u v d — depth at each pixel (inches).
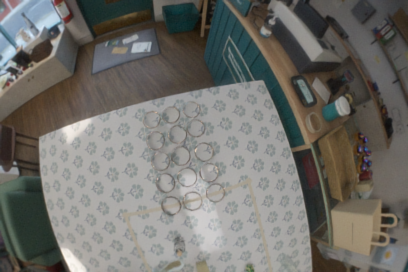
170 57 64.09
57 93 50.24
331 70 27.87
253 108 24.73
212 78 64.10
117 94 55.44
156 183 19.16
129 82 57.68
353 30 39.54
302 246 19.06
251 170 21.77
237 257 17.58
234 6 29.11
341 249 19.04
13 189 17.18
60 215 14.39
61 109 48.93
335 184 20.01
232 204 19.97
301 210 21.07
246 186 20.99
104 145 19.27
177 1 61.44
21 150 38.00
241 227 19.13
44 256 14.81
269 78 28.30
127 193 18.10
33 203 21.04
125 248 15.54
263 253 18.16
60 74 48.10
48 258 15.58
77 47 57.70
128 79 57.99
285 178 22.25
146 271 14.87
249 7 25.28
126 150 19.71
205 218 18.87
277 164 22.70
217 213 19.31
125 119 20.86
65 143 17.93
